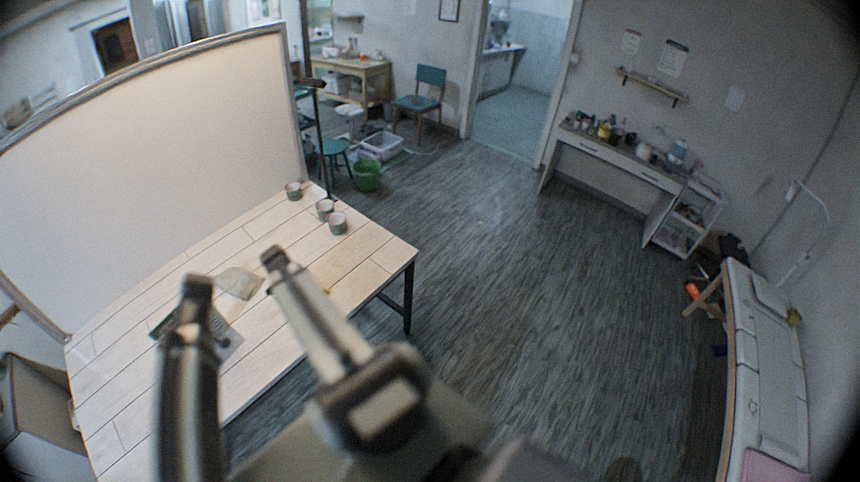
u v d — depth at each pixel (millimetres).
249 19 5128
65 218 610
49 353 663
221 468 279
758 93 1377
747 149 1649
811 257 1060
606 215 2723
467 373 1568
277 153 1366
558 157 3005
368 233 1314
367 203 2616
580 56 2306
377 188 2787
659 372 1508
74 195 623
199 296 451
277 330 933
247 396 746
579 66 2364
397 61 3612
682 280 2110
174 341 349
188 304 414
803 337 897
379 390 343
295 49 4725
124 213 829
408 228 2416
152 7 2078
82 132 582
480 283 2051
